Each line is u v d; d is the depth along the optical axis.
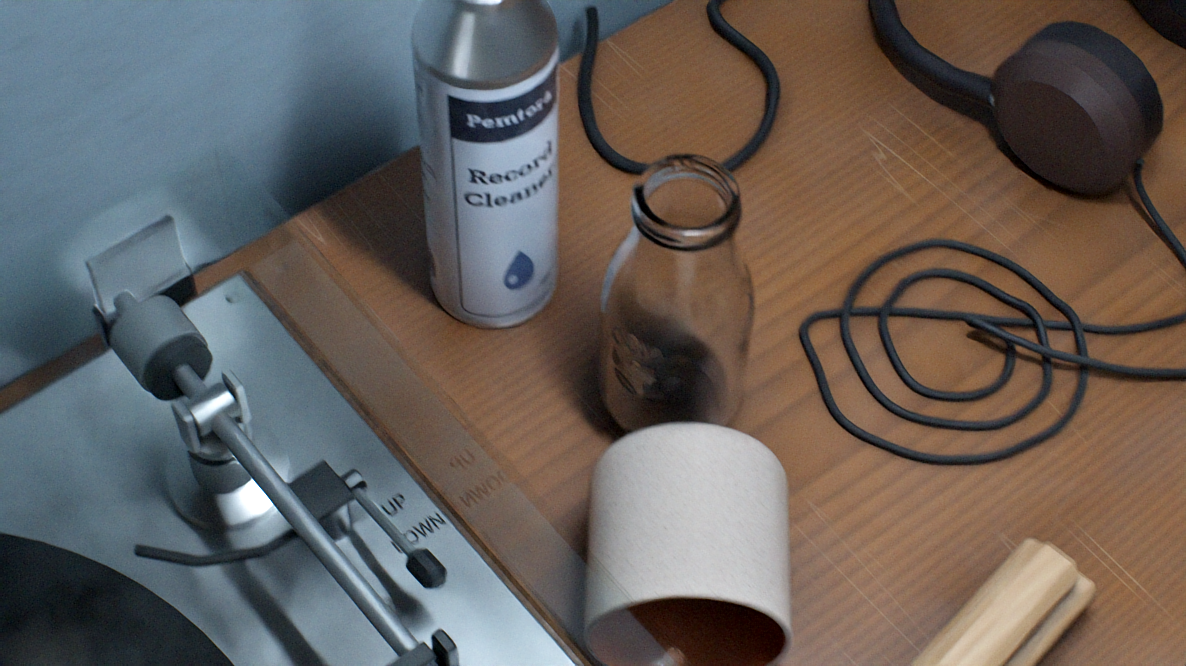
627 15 1.042
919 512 0.822
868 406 0.853
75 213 0.850
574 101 0.954
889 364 0.867
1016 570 0.759
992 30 0.994
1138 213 0.925
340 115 0.933
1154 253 0.911
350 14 0.888
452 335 0.868
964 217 0.919
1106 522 0.822
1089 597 0.776
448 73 0.740
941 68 0.936
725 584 0.711
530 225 0.820
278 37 0.865
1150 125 0.888
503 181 0.788
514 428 0.840
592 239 0.903
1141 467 0.839
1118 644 0.787
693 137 0.943
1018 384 0.863
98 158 0.837
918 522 0.819
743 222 0.913
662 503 0.730
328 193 0.969
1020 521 0.821
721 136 0.944
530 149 0.780
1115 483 0.833
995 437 0.846
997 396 0.859
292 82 0.892
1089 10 1.007
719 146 0.940
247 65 0.863
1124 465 0.839
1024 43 0.917
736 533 0.726
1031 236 0.914
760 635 0.766
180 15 0.812
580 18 1.014
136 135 0.844
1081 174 0.903
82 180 0.839
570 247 0.900
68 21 0.770
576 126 0.944
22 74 0.772
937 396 0.854
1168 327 0.885
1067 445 0.844
